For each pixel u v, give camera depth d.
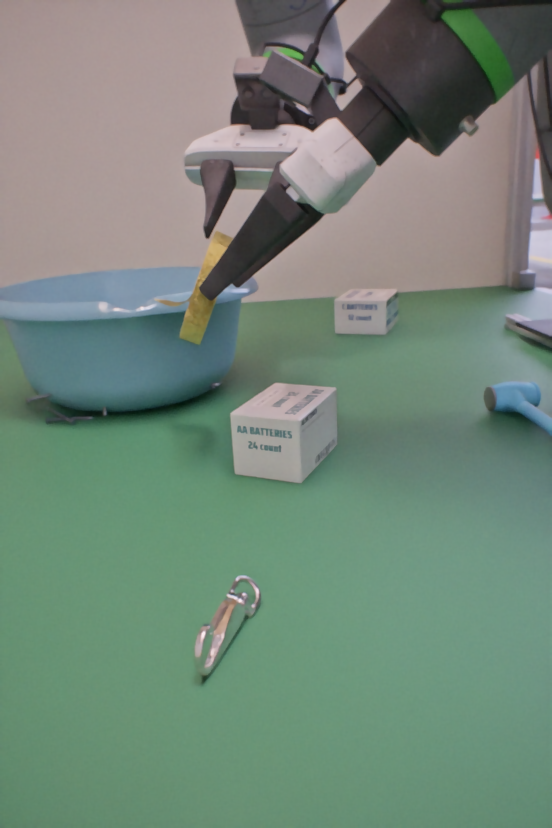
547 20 0.419
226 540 0.461
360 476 0.550
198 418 0.713
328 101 0.474
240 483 0.549
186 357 0.708
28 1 1.224
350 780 0.270
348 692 0.317
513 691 0.312
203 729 0.299
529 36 0.422
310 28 0.710
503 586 0.392
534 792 0.260
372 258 1.434
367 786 0.267
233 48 1.282
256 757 0.283
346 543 0.449
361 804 0.259
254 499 0.519
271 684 0.324
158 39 1.264
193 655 0.348
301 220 0.448
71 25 1.242
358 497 0.514
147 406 0.726
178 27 1.261
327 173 0.430
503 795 0.260
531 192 1.385
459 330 1.062
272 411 0.547
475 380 0.795
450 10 0.413
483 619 0.364
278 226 0.446
